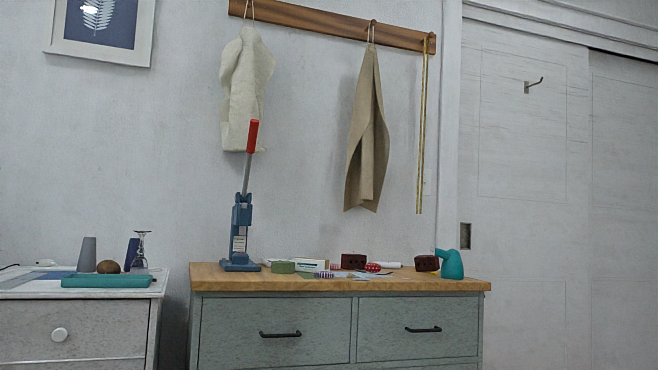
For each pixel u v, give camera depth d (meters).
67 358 0.962
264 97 1.568
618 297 2.230
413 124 1.831
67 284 0.992
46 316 0.954
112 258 1.437
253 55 1.499
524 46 2.079
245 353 1.123
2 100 1.364
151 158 1.494
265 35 1.649
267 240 1.604
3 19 1.379
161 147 1.506
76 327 0.971
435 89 1.877
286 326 1.161
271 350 1.145
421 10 1.878
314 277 1.243
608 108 2.289
